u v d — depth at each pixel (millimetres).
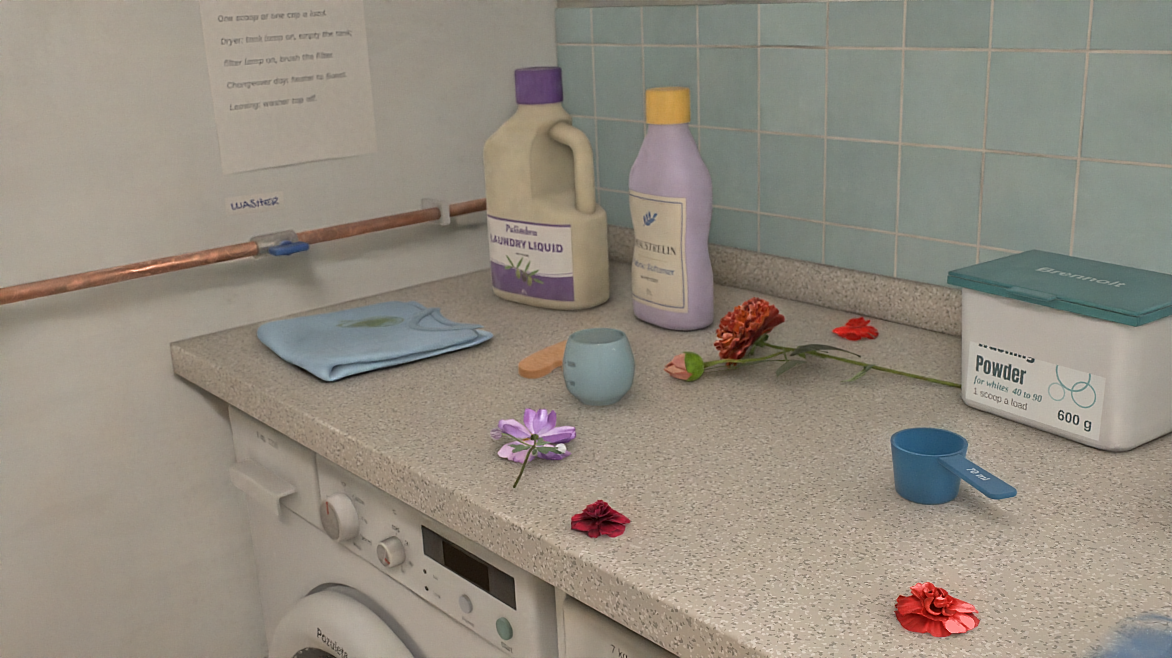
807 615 702
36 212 1210
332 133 1417
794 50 1306
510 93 1587
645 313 1312
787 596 725
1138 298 891
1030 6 1084
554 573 818
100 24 1215
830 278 1331
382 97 1456
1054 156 1100
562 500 875
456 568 1021
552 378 1148
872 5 1215
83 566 1319
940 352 1172
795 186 1350
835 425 996
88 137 1229
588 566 783
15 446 1242
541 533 824
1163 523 796
